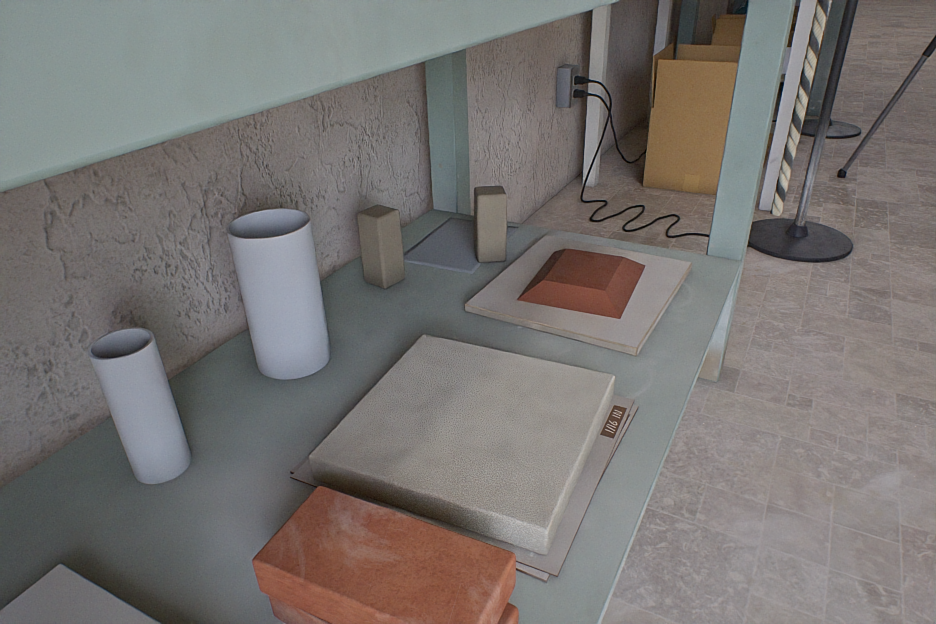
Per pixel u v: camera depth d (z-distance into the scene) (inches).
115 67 3.25
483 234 44.14
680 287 41.56
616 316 37.51
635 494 26.46
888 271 64.78
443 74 48.82
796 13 132.83
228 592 23.02
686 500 39.67
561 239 47.30
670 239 72.96
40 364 30.26
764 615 32.90
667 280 41.32
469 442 27.11
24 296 28.96
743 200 42.80
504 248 44.86
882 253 68.33
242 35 3.89
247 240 30.25
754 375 50.48
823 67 113.76
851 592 33.89
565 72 77.35
